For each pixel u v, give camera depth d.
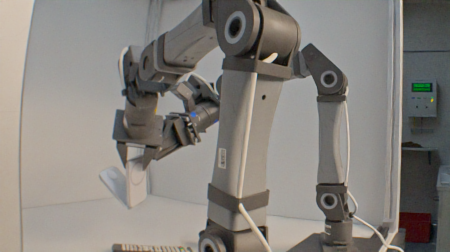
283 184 1.250
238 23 0.405
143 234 0.850
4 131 0.090
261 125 0.427
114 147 1.252
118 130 0.606
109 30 1.212
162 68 0.509
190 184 1.346
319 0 1.271
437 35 3.931
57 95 0.976
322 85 0.810
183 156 1.363
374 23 1.216
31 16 0.099
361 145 1.194
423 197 3.831
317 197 0.806
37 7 0.869
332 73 0.809
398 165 1.121
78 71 1.070
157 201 1.279
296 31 0.433
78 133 1.071
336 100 0.812
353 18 1.235
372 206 1.169
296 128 1.253
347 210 0.845
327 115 0.815
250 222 0.387
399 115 1.132
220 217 0.402
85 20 1.085
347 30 1.237
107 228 0.832
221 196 0.400
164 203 1.262
